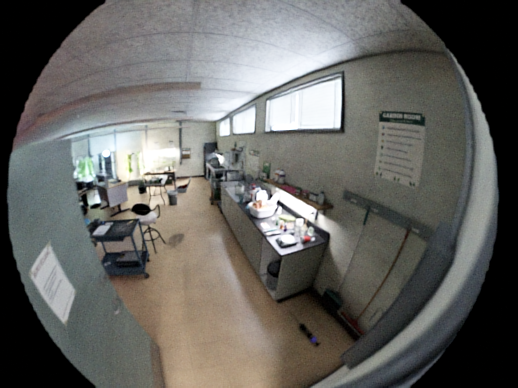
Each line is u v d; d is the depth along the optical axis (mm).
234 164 5295
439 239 287
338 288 1572
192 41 1025
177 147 7808
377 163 1171
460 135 407
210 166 6601
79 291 408
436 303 142
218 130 7555
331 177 1725
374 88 1012
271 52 1298
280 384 869
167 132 7356
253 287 2198
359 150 1334
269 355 1214
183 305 1761
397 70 730
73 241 476
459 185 488
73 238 481
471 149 139
